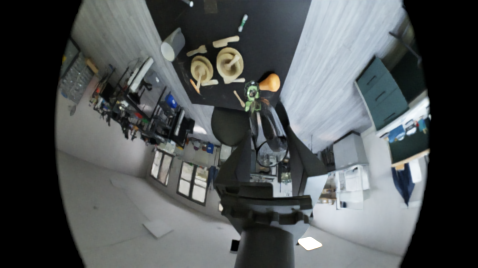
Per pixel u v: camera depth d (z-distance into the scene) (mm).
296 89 1255
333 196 2213
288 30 241
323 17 477
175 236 1427
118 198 1063
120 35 539
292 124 1982
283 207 52
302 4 164
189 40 307
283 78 403
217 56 359
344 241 1200
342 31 463
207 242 1730
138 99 1199
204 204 3520
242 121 952
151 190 2890
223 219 3356
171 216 2096
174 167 4030
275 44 293
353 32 399
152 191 2869
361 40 388
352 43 473
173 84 1528
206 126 2822
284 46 289
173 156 4224
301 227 50
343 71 746
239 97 565
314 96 1240
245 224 67
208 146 4117
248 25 259
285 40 271
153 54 974
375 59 357
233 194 76
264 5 200
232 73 407
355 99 925
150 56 983
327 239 1636
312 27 591
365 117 1058
